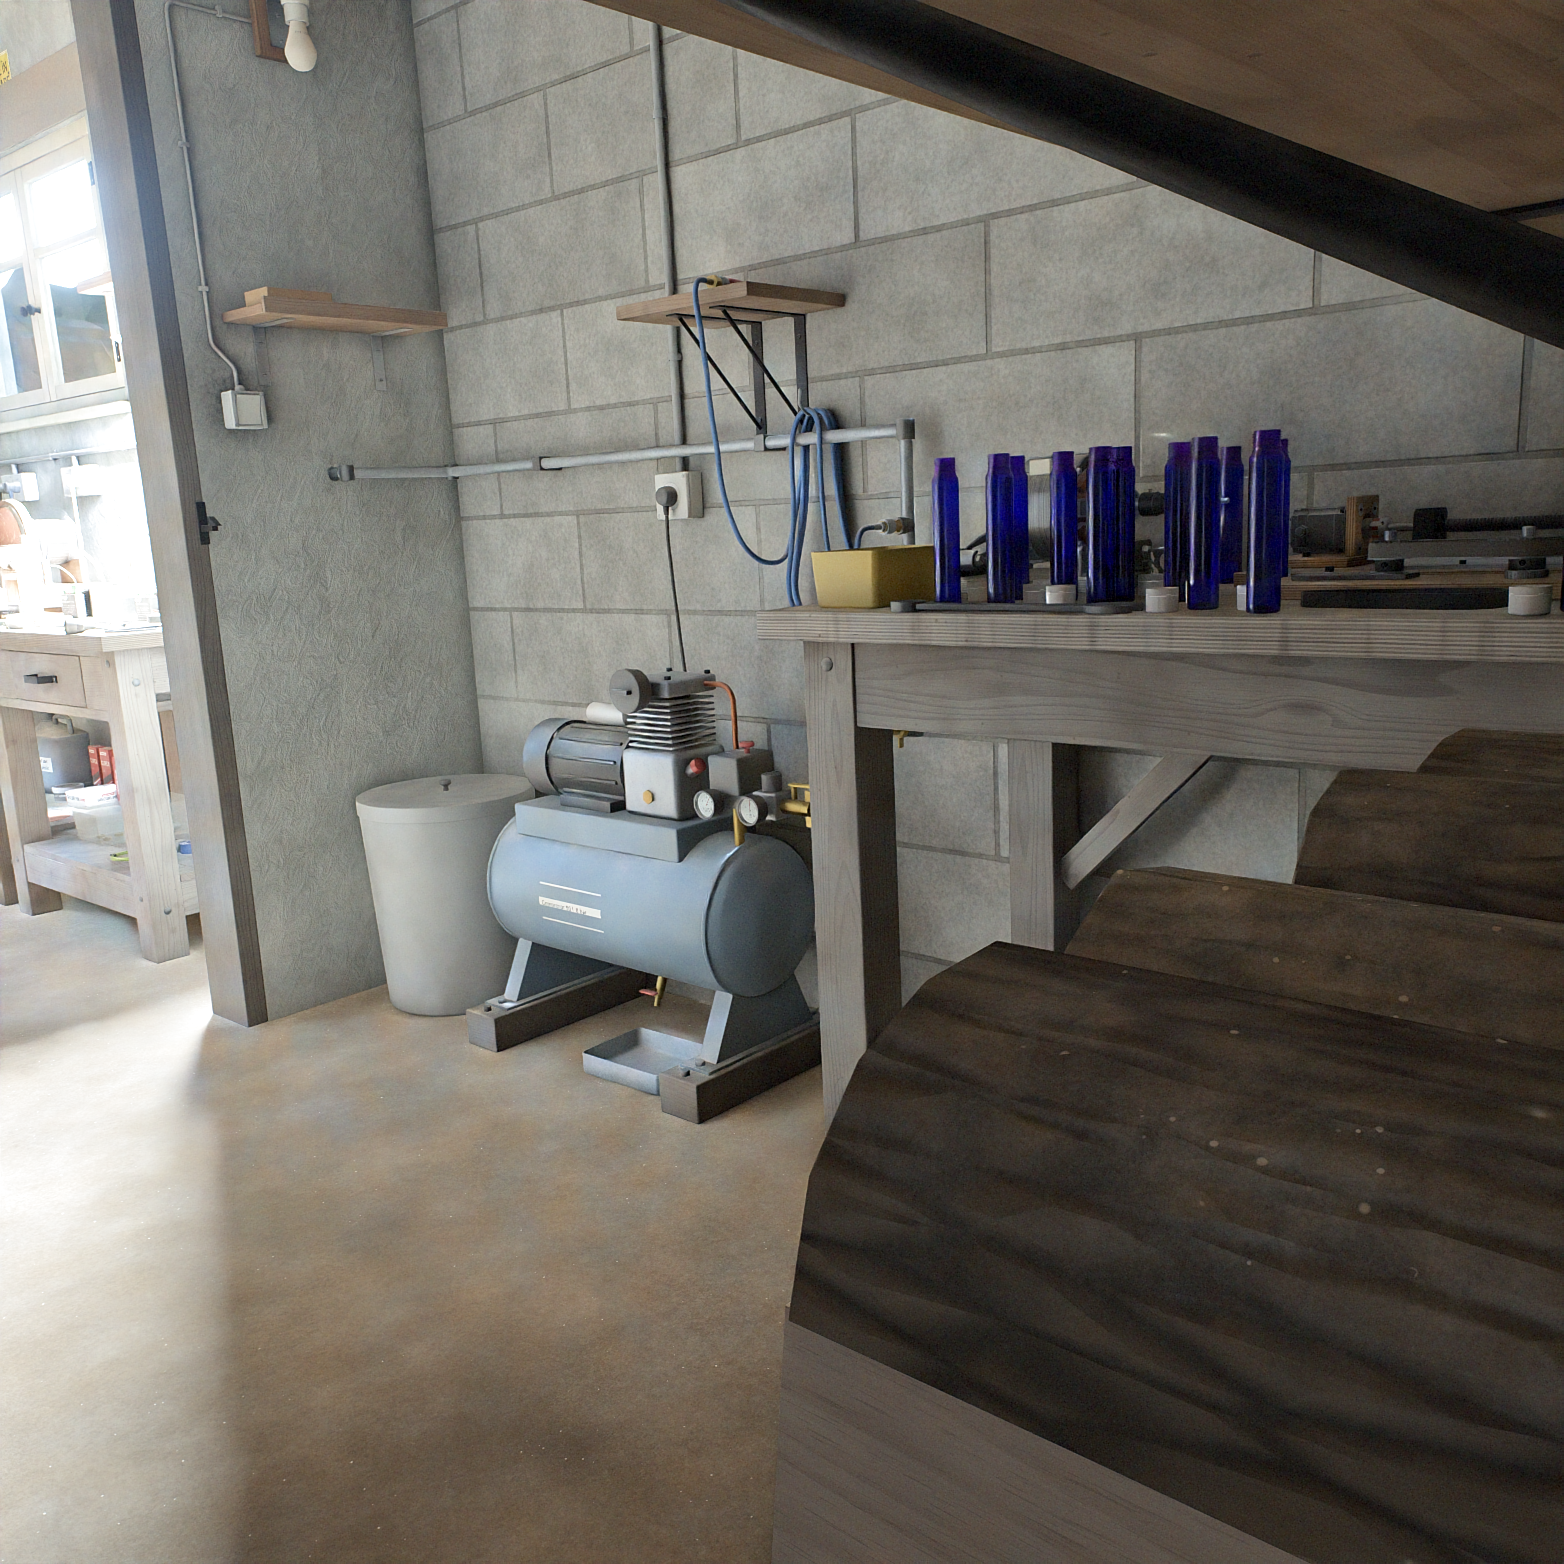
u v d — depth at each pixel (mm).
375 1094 2480
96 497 4312
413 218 2962
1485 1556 249
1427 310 1736
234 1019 2881
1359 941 406
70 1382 1684
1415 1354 263
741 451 2525
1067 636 1464
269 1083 2556
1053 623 1473
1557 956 376
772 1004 2434
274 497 2786
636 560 2759
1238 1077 320
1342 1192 285
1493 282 126
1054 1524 307
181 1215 2077
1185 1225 298
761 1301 1769
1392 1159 289
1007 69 154
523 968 2706
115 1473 1517
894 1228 335
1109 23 361
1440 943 394
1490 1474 250
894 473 2308
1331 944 409
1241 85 423
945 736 2332
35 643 3354
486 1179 2136
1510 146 524
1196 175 142
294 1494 1466
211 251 2652
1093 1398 298
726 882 2293
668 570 2704
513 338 2888
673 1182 2095
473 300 2952
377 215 2900
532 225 2790
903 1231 334
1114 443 2039
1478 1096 297
